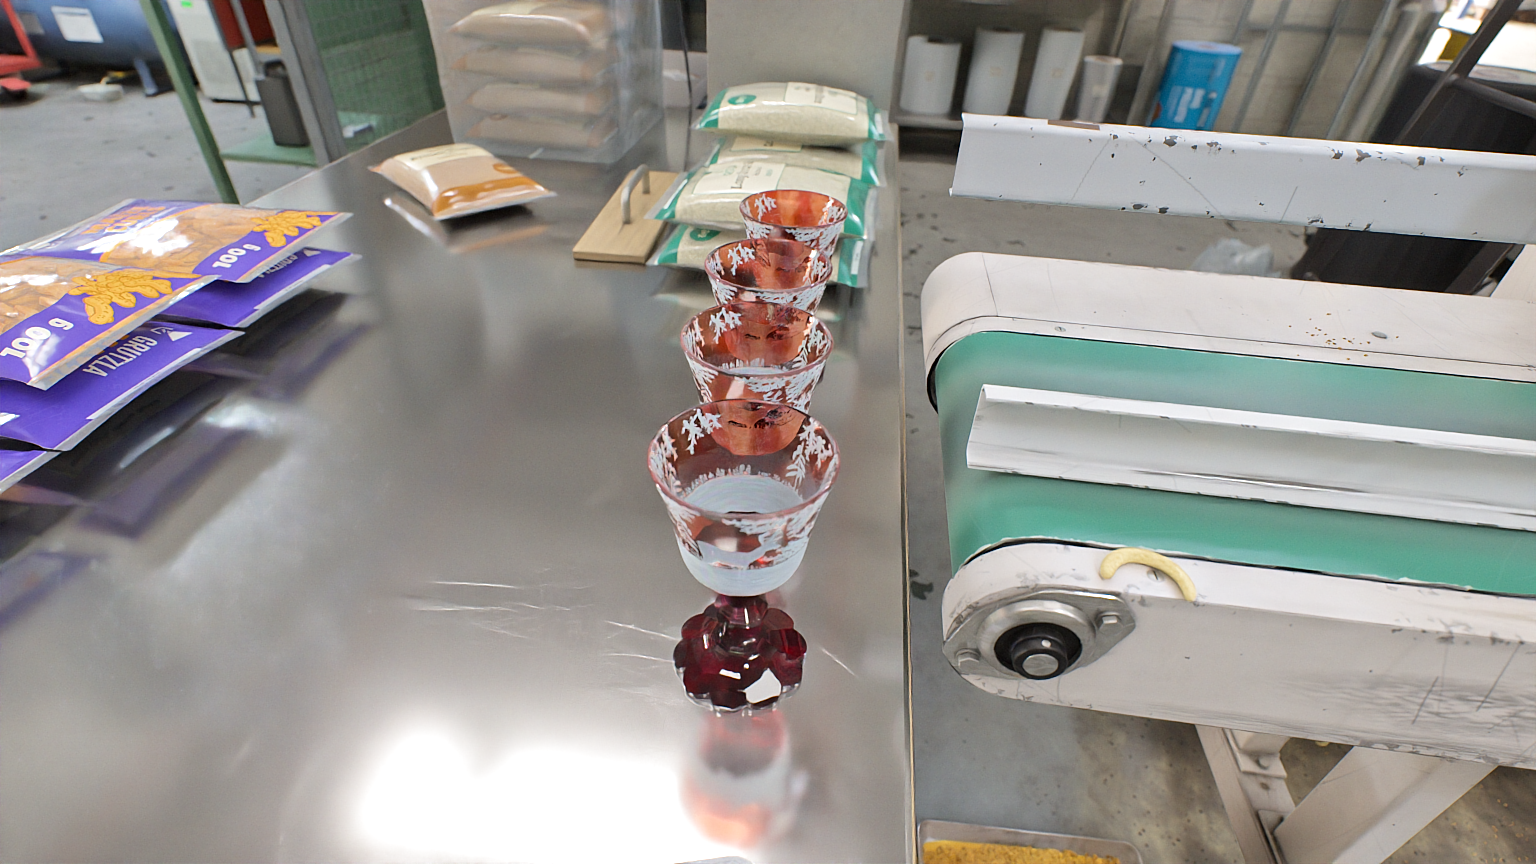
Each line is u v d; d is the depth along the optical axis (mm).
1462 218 430
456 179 982
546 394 668
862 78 1064
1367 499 401
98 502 534
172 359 637
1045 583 350
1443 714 367
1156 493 405
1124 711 398
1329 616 339
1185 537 377
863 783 389
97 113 3688
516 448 604
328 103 2304
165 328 658
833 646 459
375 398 652
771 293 497
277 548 505
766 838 365
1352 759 677
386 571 493
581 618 468
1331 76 3602
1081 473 409
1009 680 395
